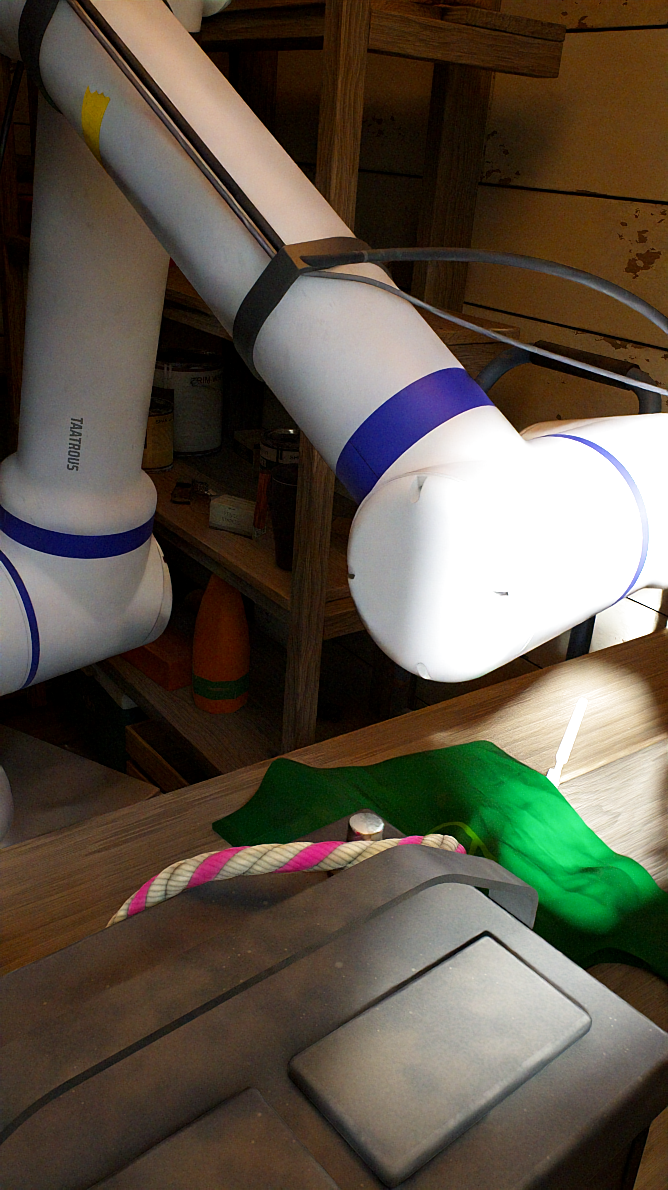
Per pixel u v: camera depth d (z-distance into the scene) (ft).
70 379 2.875
